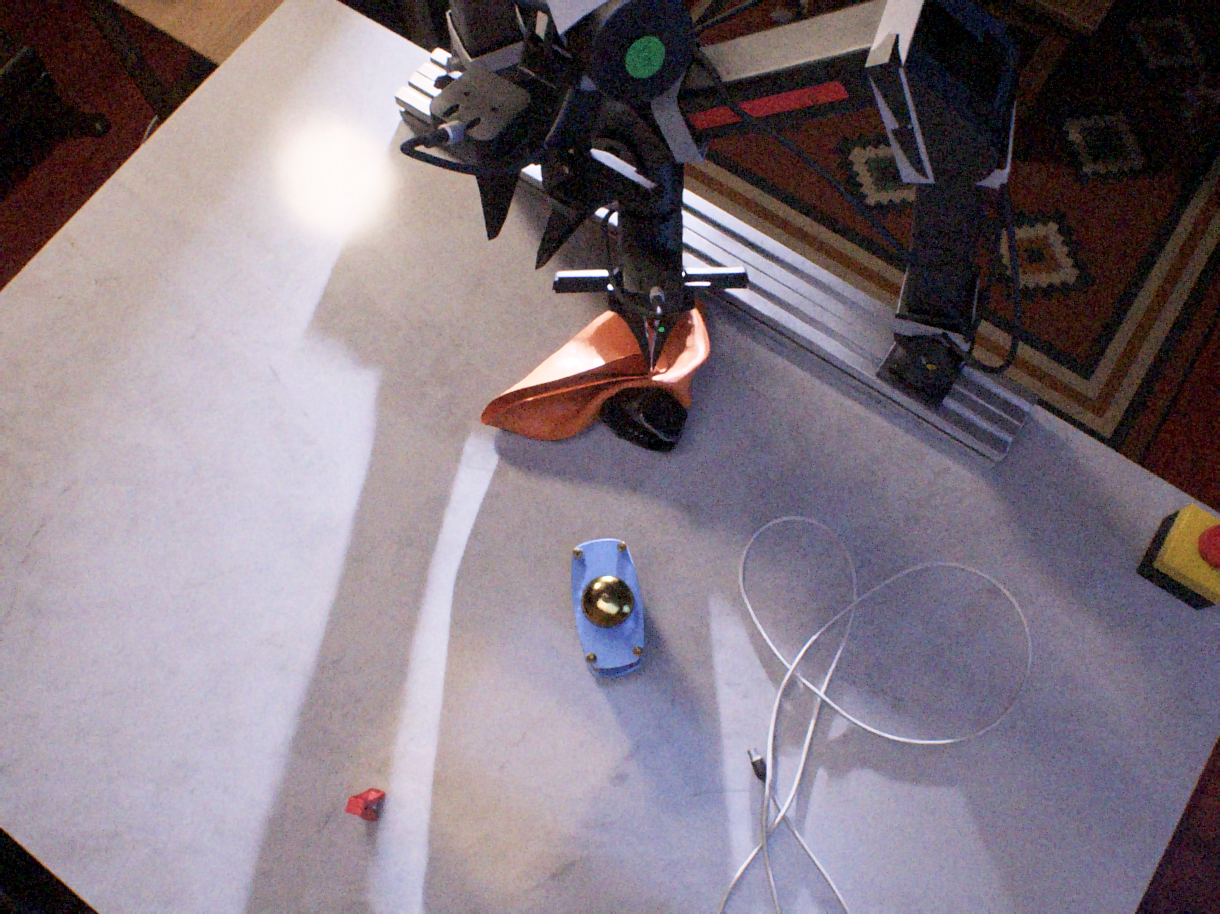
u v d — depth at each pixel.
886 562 0.952
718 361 1.021
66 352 1.030
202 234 1.074
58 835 0.877
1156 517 0.964
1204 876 1.591
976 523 0.963
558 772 0.892
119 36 1.679
